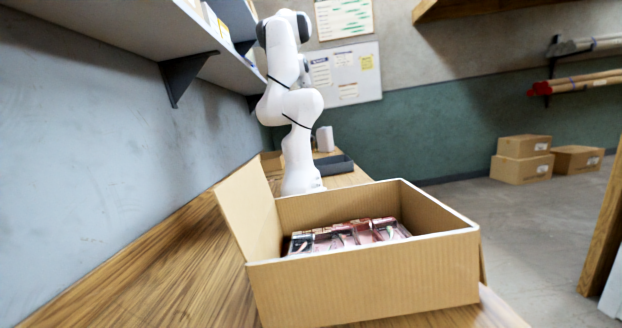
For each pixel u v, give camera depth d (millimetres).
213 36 516
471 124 2360
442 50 2123
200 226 636
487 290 273
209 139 857
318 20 2015
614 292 830
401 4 1994
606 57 2160
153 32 442
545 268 1155
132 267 419
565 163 2194
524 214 1675
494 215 1738
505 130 2388
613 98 2295
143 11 366
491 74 2201
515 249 1335
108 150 415
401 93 2245
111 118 433
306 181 670
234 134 1155
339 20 2019
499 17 2038
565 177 2159
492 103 2293
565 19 2047
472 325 235
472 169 2526
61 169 328
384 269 237
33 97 304
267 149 2009
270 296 244
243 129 1330
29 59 304
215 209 762
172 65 617
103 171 398
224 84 1040
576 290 989
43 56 323
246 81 1063
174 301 349
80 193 351
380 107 2285
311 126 686
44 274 285
